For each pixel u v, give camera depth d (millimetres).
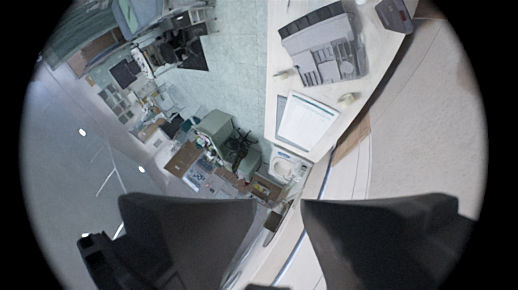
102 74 1802
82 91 1574
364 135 359
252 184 4504
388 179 161
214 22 1064
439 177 56
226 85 1962
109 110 2704
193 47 1547
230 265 2806
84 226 541
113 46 1490
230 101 2269
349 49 208
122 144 3649
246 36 1093
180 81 2630
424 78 93
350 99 288
